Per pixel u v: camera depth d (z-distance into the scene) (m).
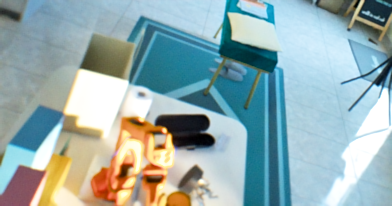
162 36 3.466
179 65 3.249
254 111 3.188
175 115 1.589
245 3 3.540
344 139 3.405
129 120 1.196
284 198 2.616
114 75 1.572
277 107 3.356
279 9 4.954
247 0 3.607
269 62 3.002
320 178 2.911
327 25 5.190
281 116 3.283
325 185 2.876
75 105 1.357
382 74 3.859
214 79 3.058
